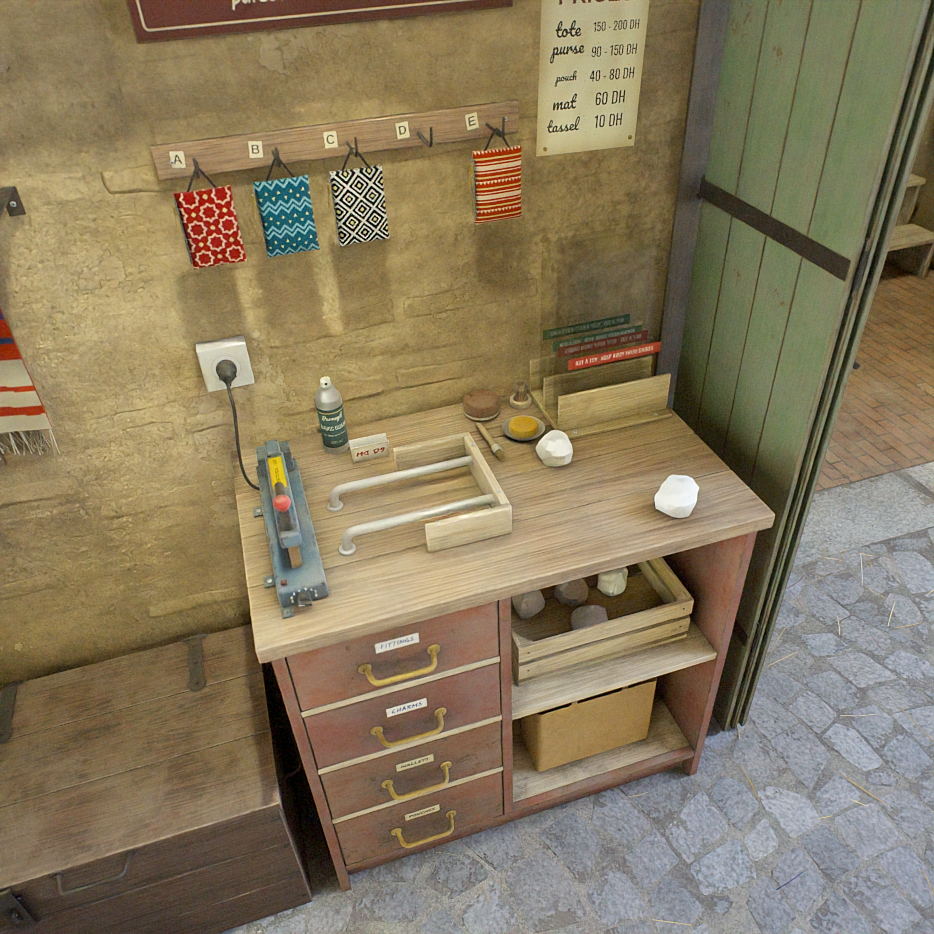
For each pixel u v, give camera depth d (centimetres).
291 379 147.4
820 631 210.7
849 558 231.5
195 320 135.4
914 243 361.4
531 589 122.0
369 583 121.3
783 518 144.6
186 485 154.3
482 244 143.8
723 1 130.0
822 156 115.2
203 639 163.5
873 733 185.6
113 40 109.5
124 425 143.5
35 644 165.5
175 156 118.2
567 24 125.5
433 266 143.0
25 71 108.5
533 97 131.3
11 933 134.4
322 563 125.3
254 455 149.8
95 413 140.4
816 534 240.4
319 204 130.4
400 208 135.0
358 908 159.7
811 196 119.2
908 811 170.3
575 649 147.7
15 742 145.8
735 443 154.4
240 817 132.9
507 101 128.8
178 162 118.8
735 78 130.8
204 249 121.6
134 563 161.4
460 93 127.4
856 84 106.2
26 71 108.5
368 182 123.2
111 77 111.7
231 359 138.0
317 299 139.8
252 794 135.2
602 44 129.0
